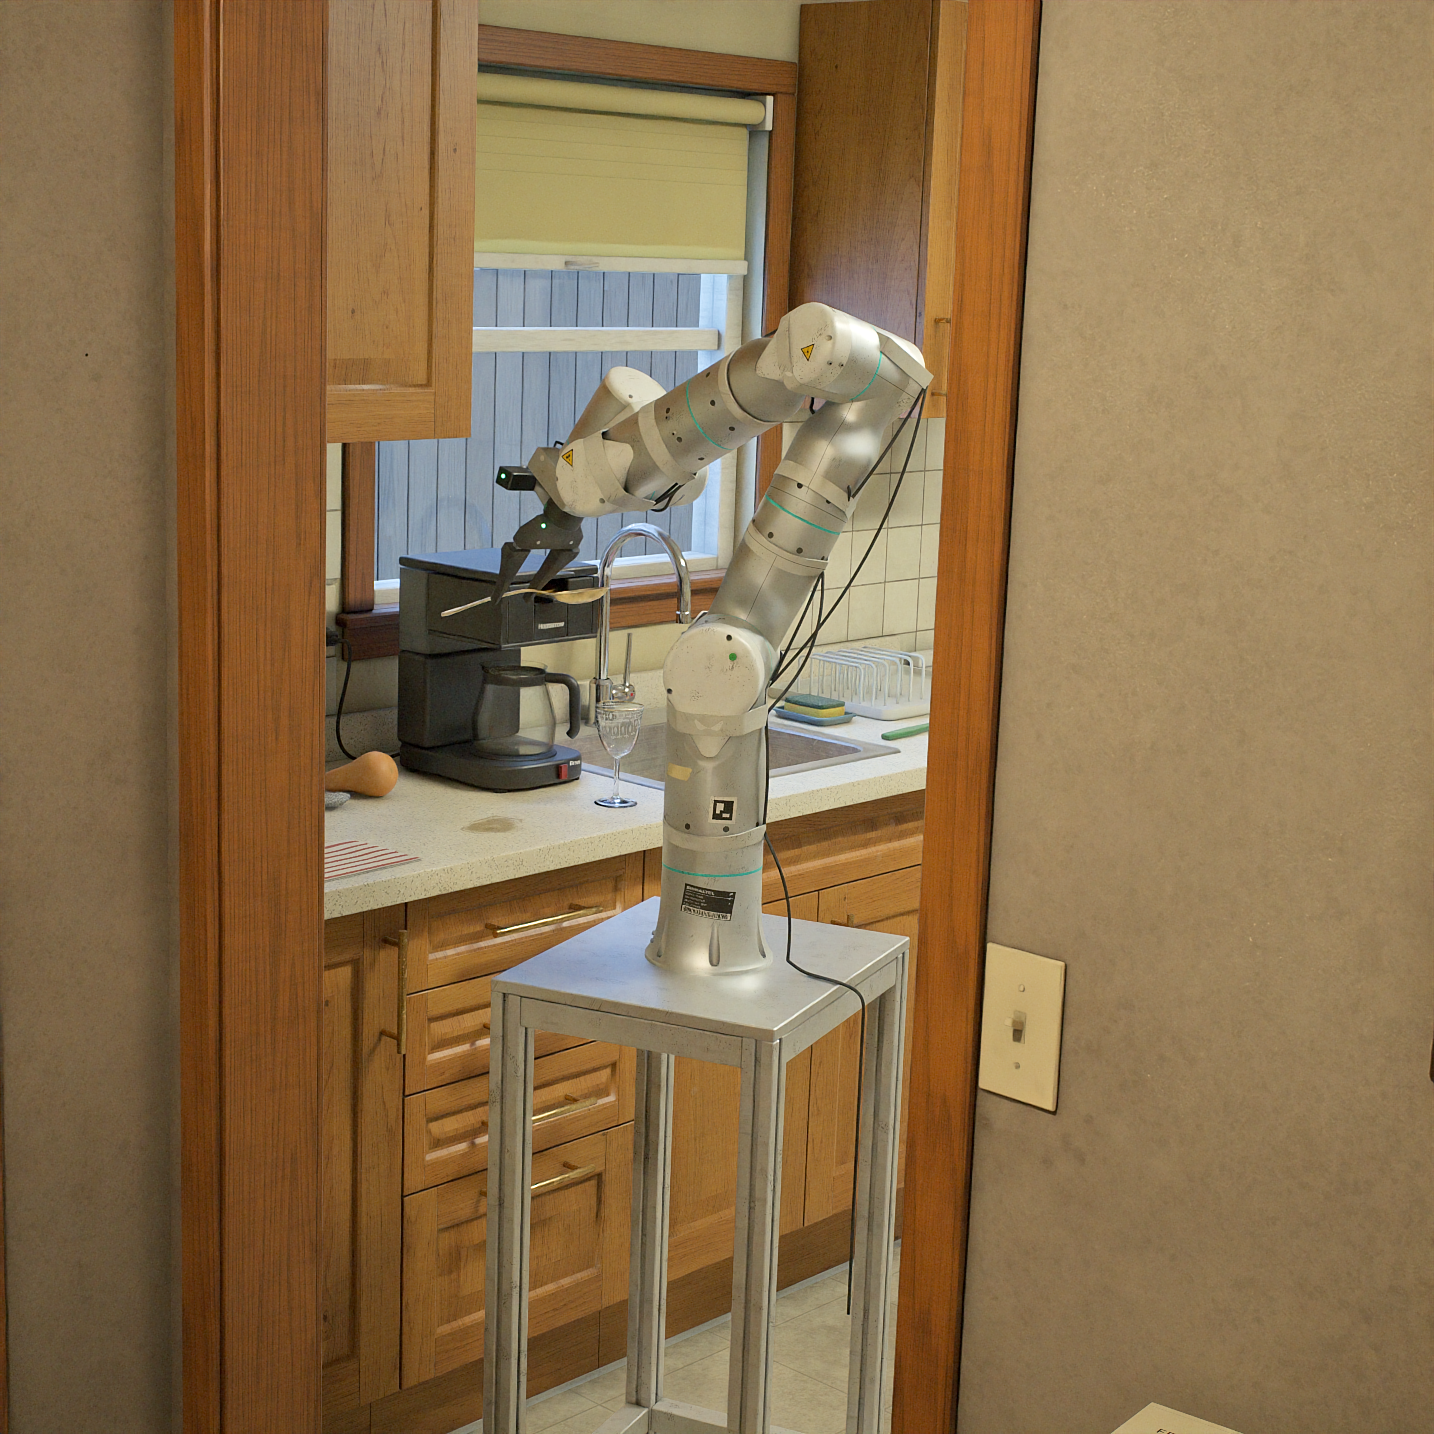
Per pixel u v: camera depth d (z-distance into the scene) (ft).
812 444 9.472
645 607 14.048
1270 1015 5.389
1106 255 5.454
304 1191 8.591
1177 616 5.436
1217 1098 5.511
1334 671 5.182
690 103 13.668
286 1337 8.637
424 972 10.711
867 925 13.052
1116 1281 5.766
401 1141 10.770
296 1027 8.445
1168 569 5.438
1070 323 5.542
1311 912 5.288
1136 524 5.482
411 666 12.188
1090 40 5.418
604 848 11.217
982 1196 6.019
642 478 9.981
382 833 11.040
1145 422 5.435
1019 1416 6.019
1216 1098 5.512
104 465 7.904
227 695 8.006
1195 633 5.409
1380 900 5.170
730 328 14.472
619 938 10.066
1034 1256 5.928
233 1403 8.506
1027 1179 5.915
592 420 10.494
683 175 13.884
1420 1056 5.148
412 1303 10.977
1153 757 5.523
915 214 13.850
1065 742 5.687
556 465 10.610
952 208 13.929
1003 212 5.574
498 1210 9.631
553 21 12.885
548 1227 11.561
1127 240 5.412
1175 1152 5.607
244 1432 8.564
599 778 12.337
